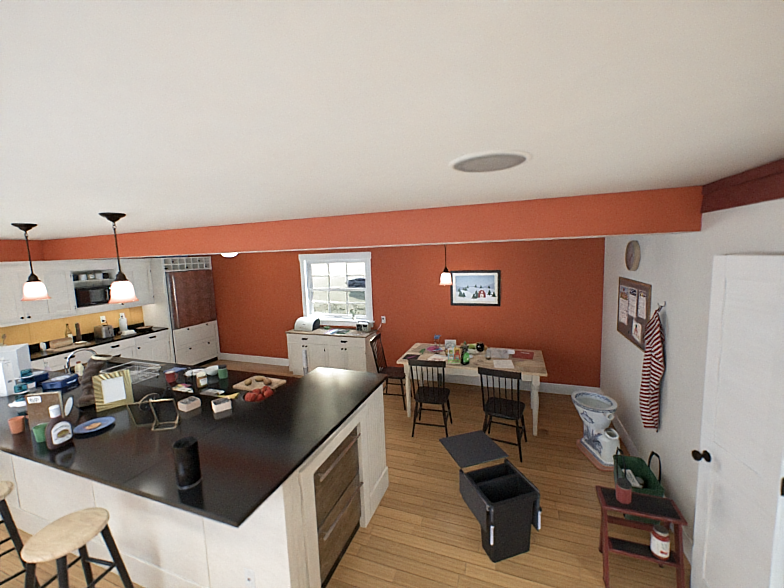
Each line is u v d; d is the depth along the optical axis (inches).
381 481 110.78
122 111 30.03
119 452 72.42
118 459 69.85
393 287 213.41
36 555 60.97
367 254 215.98
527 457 130.38
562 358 183.77
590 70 25.92
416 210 105.70
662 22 20.59
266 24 19.49
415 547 92.49
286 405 92.36
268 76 25.10
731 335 63.84
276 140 38.93
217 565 73.74
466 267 195.97
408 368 161.57
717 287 66.55
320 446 75.72
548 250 179.81
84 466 67.86
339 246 116.71
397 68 24.65
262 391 106.05
